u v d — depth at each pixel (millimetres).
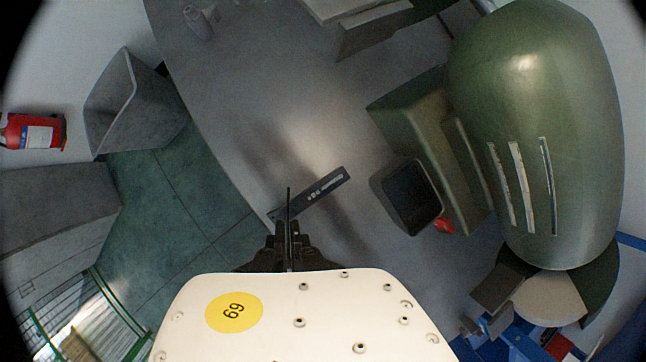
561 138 50
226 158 205
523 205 88
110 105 467
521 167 78
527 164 74
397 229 244
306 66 203
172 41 166
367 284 74
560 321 73
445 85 110
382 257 247
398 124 170
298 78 204
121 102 523
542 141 60
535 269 135
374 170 230
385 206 199
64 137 265
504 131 78
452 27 217
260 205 217
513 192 93
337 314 56
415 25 210
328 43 201
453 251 264
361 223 236
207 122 195
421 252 254
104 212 650
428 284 266
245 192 213
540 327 213
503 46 53
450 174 162
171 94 665
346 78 211
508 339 227
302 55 200
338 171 207
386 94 216
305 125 212
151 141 696
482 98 79
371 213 236
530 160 71
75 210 418
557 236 70
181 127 850
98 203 620
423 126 153
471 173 151
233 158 206
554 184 62
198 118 193
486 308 140
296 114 209
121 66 384
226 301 54
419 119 152
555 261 75
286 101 206
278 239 117
